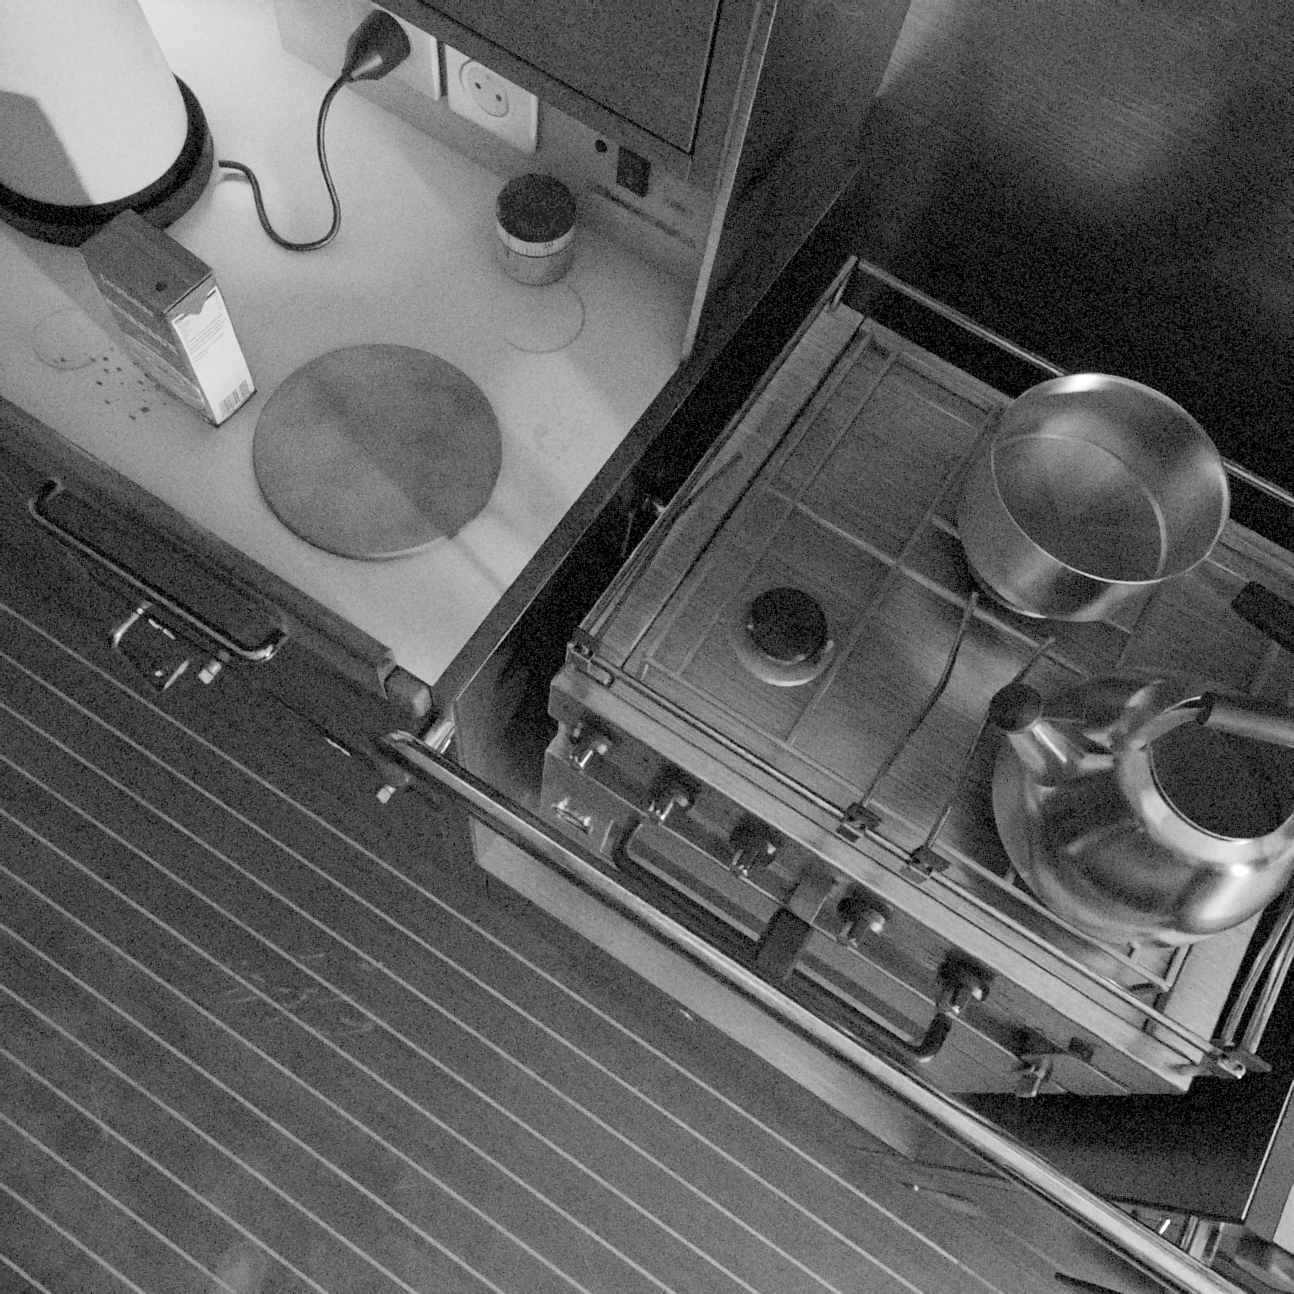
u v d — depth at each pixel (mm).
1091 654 865
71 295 862
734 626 846
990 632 865
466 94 866
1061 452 874
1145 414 827
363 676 786
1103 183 879
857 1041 647
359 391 842
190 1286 1416
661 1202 1491
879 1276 1481
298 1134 1485
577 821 1096
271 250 892
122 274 713
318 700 1045
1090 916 720
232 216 901
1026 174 909
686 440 977
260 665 1069
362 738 1075
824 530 886
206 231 893
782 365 852
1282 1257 690
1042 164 895
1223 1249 766
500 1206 1474
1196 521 813
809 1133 1535
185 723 1668
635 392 873
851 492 900
